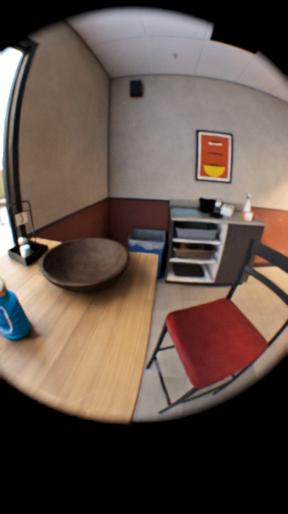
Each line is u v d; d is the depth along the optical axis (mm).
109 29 731
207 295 1588
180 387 623
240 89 1380
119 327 262
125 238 2291
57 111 906
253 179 1698
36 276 395
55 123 919
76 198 1345
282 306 1093
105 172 1999
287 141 1392
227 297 649
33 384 109
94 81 1320
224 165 1739
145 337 239
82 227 1491
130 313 299
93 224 1747
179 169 1889
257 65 793
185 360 373
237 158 1683
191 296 1603
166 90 1630
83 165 1411
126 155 1975
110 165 2052
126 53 1151
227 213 1608
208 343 415
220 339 419
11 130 609
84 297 339
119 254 458
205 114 1623
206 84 1486
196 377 296
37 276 395
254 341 358
